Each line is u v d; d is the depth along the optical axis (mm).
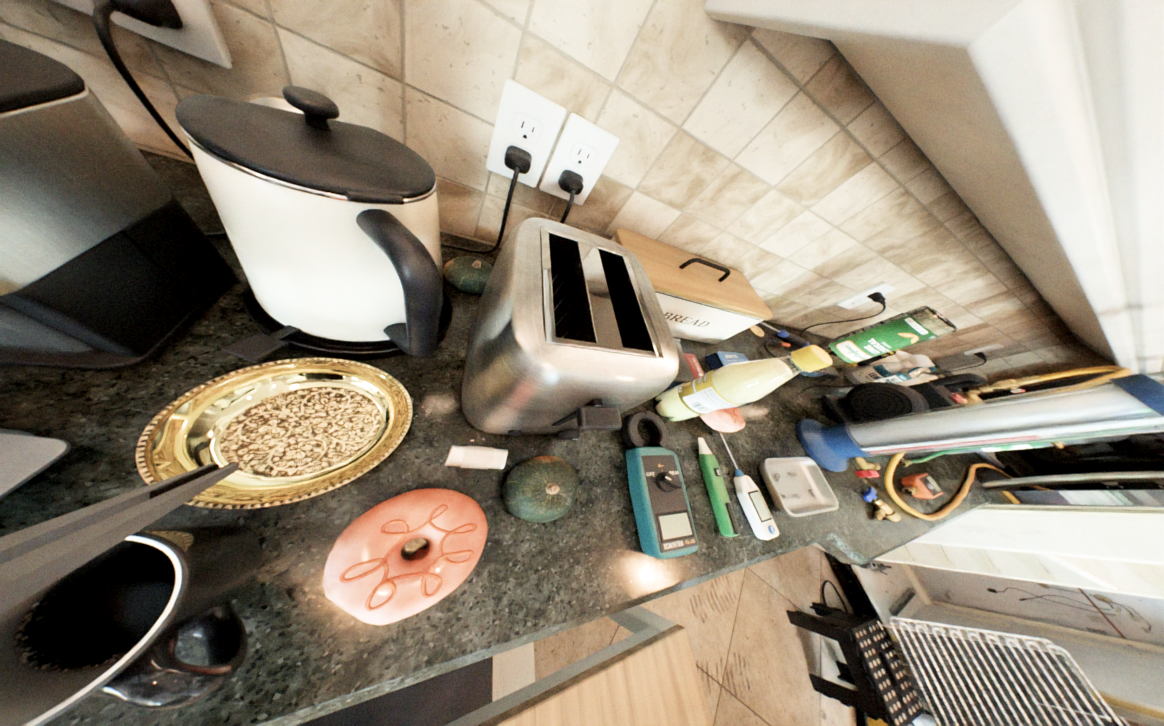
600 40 290
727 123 371
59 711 101
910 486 620
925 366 763
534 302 211
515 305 201
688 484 387
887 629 1286
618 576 283
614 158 399
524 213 468
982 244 644
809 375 761
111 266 186
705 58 310
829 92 349
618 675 317
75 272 169
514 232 266
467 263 397
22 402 192
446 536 217
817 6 166
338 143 175
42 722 99
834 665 1181
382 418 276
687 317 522
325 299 227
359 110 326
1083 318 782
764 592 1244
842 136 399
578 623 253
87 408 203
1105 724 827
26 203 145
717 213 501
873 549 467
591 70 311
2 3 239
